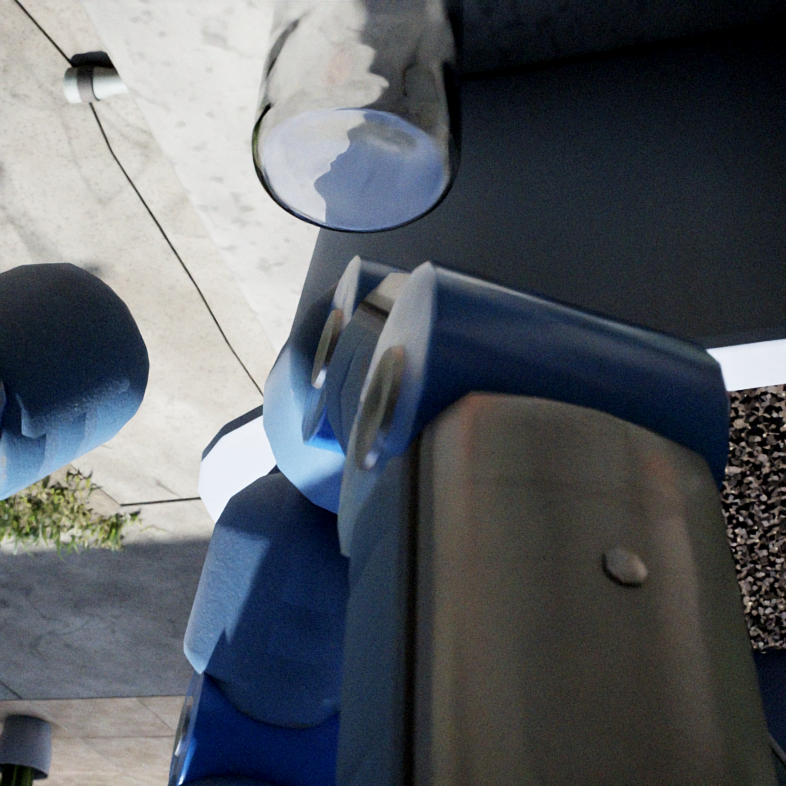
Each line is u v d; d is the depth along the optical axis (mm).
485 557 58
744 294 278
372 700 58
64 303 129
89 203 1687
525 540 59
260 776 134
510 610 55
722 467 71
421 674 55
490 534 59
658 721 52
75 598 2697
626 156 316
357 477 78
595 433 65
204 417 2098
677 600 58
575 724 51
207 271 1793
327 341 108
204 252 1760
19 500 2333
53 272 132
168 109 374
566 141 326
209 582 138
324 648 134
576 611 56
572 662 54
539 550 58
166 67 360
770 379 263
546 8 337
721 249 288
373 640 60
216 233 419
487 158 331
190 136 382
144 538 2453
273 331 460
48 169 1635
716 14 335
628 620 56
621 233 300
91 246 1759
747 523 425
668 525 62
